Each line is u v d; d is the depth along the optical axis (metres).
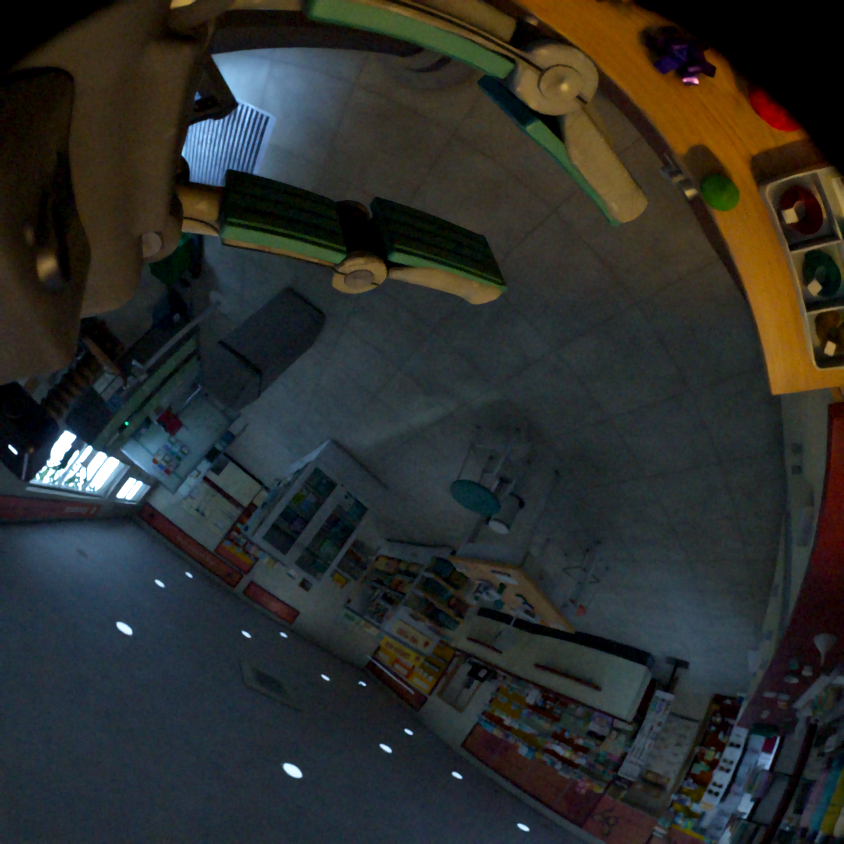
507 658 4.938
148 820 0.941
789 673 0.453
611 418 1.325
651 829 2.199
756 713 0.769
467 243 0.077
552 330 1.166
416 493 3.496
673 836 1.839
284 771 2.262
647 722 2.642
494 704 6.169
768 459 0.782
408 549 5.069
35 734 0.860
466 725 6.265
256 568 8.906
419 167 0.810
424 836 2.129
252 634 6.154
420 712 7.454
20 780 0.567
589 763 3.697
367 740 4.191
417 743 5.303
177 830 1.002
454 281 0.078
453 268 0.073
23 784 0.564
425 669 8.391
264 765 2.183
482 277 0.078
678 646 2.552
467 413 1.987
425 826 2.334
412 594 4.323
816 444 0.248
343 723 4.387
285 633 8.458
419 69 0.390
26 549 2.171
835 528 0.196
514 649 4.964
